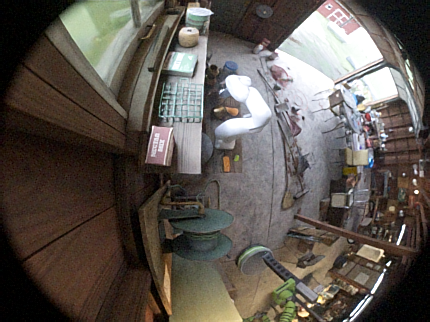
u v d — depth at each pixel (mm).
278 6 1050
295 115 2292
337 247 2806
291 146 2208
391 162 2891
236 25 1750
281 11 1159
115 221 338
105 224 275
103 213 277
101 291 138
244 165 1948
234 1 1101
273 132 2115
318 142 2449
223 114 924
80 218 178
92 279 136
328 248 2622
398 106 2090
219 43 1960
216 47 1937
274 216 2064
